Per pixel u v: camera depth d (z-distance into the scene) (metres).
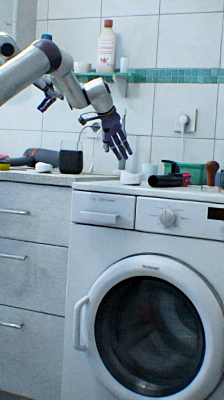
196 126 2.336
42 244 2.083
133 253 1.820
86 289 1.897
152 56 2.405
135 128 2.450
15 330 2.147
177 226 1.750
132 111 2.453
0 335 2.177
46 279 2.081
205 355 1.689
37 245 2.092
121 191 1.827
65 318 1.935
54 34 2.600
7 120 2.727
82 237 1.896
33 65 1.673
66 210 2.034
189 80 2.341
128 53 2.450
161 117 2.399
